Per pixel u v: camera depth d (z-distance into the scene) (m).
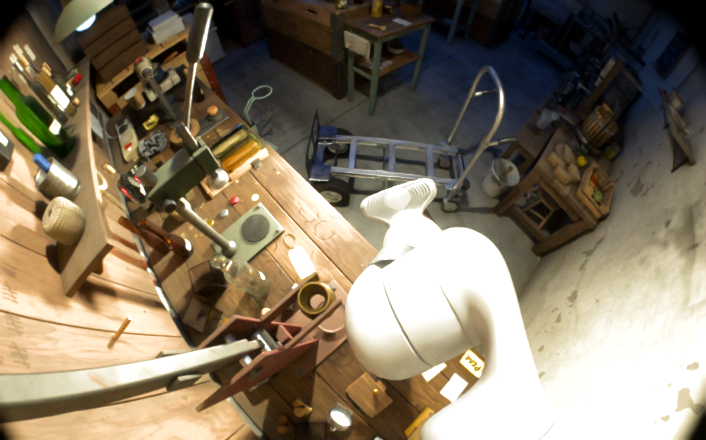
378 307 0.131
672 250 0.428
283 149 1.961
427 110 2.149
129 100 0.961
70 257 0.292
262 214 0.806
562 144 1.254
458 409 0.093
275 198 0.839
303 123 2.064
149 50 1.112
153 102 1.068
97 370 0.080
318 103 2.159
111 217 0.607
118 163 0.919
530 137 1.570
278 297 0.723
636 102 1.233
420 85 2.289
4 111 0.184
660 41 0.850
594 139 1.105
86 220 0.318
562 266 1.242
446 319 0.115
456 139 2.028
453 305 0.114
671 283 0.379
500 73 2.497
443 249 0.128
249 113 2.126
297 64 2.218
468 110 2.179
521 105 2.280
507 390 0.082
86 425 0.158
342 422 0.563
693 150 0.404
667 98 0.566
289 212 0.820
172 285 0.725
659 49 0.871
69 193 0.318
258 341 0.282
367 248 0.779
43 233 0.272
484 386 0.090
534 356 0.895
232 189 0.852
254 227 0.786
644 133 0.943
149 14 1.113
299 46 1.967
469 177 1.887
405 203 0.288
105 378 0.082
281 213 0.819
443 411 0.103
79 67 0.604
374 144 1.688
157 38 1.088
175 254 0.763
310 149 1.959
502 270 0.112
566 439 0.409
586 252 1.064
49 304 0.220
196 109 1.023
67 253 0.295
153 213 0.819
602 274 0.811
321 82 2.168
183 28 1.171
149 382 0.109
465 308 0.112
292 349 0.337
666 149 0.638
